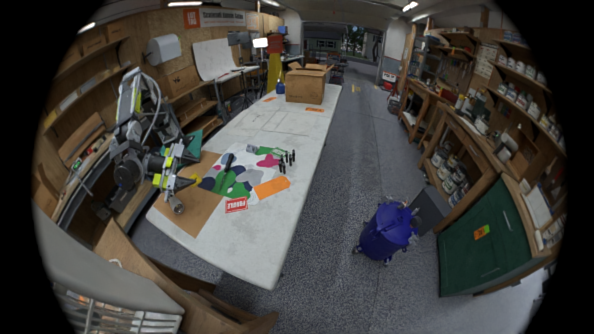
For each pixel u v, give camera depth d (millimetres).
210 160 628
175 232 405
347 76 5177
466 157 1250
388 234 777
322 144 701
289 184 541
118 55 543
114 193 969
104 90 607
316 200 1401
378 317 750
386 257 936
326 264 1038
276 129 774
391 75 4098
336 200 1401
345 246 1124
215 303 666
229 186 532
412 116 2370
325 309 826
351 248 1111
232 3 2322
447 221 970
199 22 1337
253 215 462
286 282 953
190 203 481
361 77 5366
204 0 1567
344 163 1722
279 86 1097
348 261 1046
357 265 1022
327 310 821
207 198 497
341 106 2833
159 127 464
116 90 771
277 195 512
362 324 733
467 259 601
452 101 1317
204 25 1461
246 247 397
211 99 2284
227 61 2357
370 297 856
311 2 2129
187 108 1632
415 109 2854
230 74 2122
